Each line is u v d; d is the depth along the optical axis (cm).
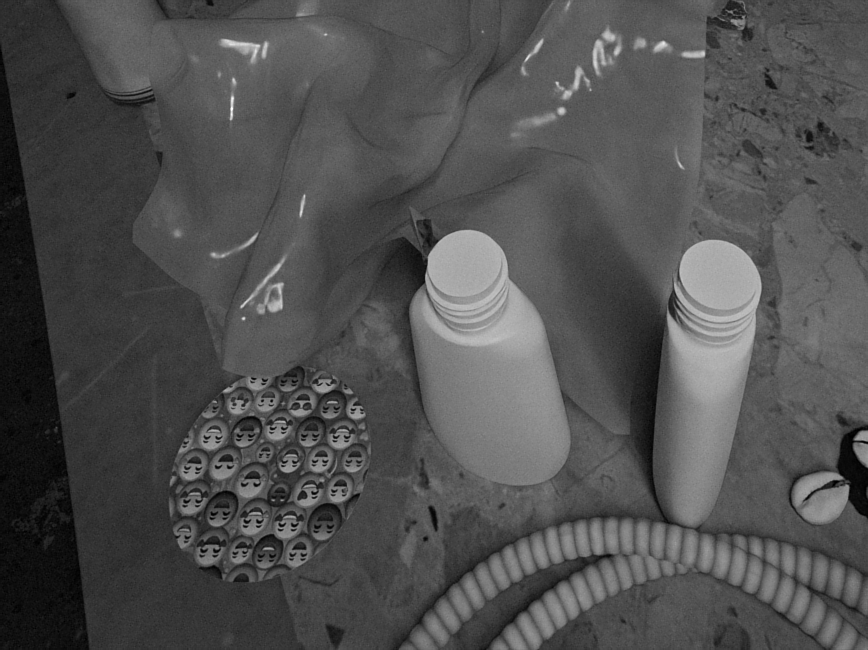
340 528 33.2
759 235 41.0
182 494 34.4
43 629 111.1
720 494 33.4
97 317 40.1
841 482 32.9
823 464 34.0
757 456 34.3
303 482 34.4
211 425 35.9
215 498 34.2
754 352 37.1
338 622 31.2
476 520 33.2
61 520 119.2
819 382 36.1
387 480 34.3
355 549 32.8
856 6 51.4
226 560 32.8
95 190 45.1
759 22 50.9
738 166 43.8
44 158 46.8
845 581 30.4
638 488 33.7
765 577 29.8
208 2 54.7
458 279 25.2
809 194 42.5
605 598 30.8
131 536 33.7
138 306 40.3
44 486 122.4
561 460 32.6
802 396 35.8
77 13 44.1
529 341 26.8
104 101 49.4
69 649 109.4
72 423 36.8
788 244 40.6
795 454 34.3
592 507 33.3
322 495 34.1
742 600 31.1
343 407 36.3
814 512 32.3
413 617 31.2
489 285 25.0
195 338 39.1
